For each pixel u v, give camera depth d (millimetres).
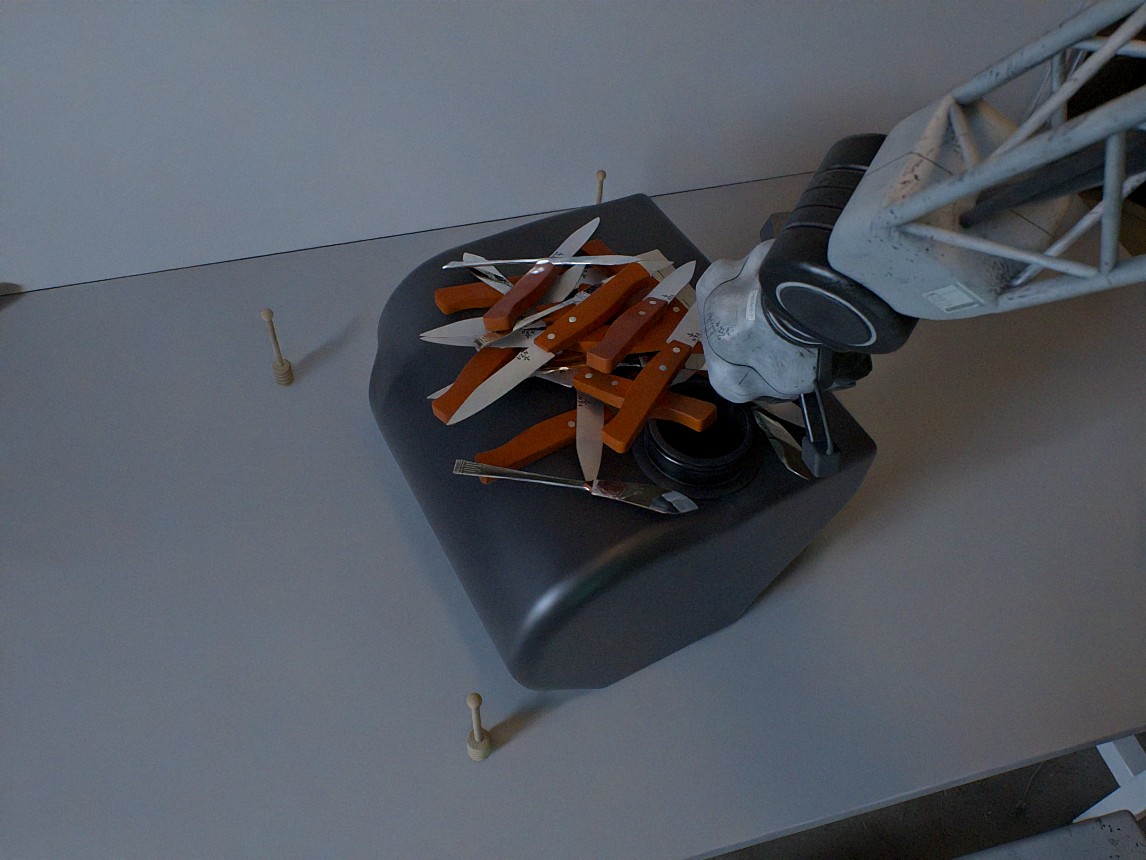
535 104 1167
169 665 901
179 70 1020
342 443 1060
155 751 853
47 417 1066
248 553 974
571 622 747
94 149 1062
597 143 1236
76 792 830
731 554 807
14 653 902
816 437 622
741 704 898
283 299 1186
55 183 1081
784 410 809
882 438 1091
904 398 1128
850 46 1225
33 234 1122
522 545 757
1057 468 1075
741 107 1253
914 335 1189
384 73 1085
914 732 889
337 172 1166
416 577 965
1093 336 1199
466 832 822
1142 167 322
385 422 897
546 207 1294
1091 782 1622
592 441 774
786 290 487
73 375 1103
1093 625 961
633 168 1282
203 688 889
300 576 961
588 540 738
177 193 1131
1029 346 1185
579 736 875
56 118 1025
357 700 887
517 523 765
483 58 1103
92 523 988
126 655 905
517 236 935
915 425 1104
